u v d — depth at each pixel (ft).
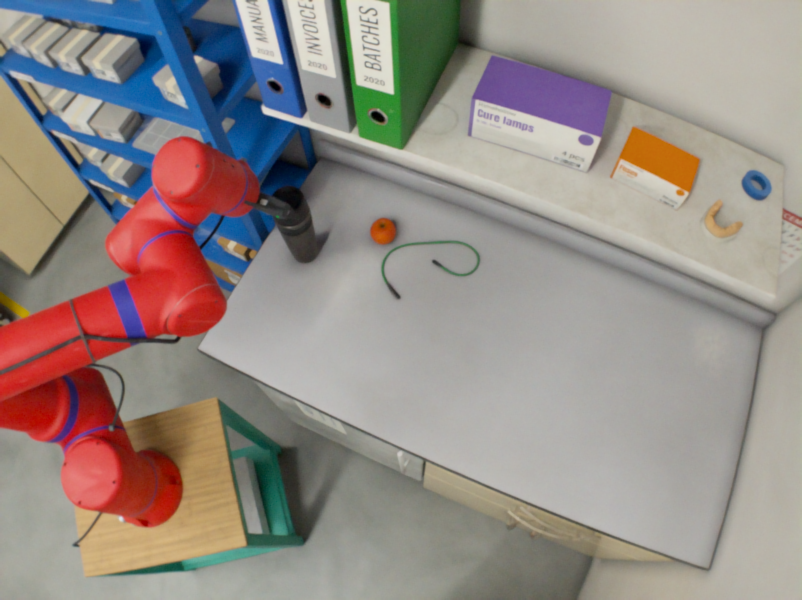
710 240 2.482
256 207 3.195
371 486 6.388
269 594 5.828
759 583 2.573
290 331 4.107
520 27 2.856
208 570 5.945
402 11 2.034
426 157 2.730
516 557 5.962
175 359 7.152
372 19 2.060
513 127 2.599
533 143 2.640
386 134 2.687
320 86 2.569
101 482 3.246
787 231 3.106
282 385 3.922
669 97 2.778
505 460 3.646
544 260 4.318
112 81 3.580
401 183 4.643
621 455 3.623
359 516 6.232
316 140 4.748
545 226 4.262
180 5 2.660
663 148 2.533
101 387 3.771
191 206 2.637
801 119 2.408
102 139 4.422
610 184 2.638
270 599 5.802
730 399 3.755
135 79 3.576
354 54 2.278
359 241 4.436
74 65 3.563
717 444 3.612
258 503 5.655
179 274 2.478
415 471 5.576
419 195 4.621
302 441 6.645
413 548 6.053
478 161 2.712
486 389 3.873
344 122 2.745
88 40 3.532
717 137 2.785
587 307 4.129
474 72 3.005
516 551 5.993
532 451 3.666
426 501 6.293
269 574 5.934
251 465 5.899
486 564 5.942
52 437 3.244
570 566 5.880
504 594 5.776
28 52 3.760
